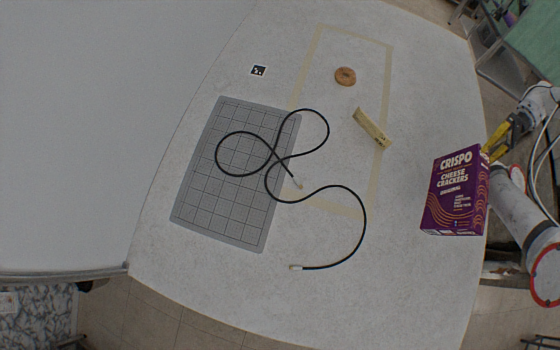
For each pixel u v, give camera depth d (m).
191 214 0.611
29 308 0.497
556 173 0.518
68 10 0.191
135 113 0.480
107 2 0.263
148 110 0.528
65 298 0.841
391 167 0.686
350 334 0.519
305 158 0.683
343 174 0.672
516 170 0.476
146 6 0.367
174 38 0.518
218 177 0.650
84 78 0.292
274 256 0.589
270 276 0.571
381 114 0.747
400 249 0.604
